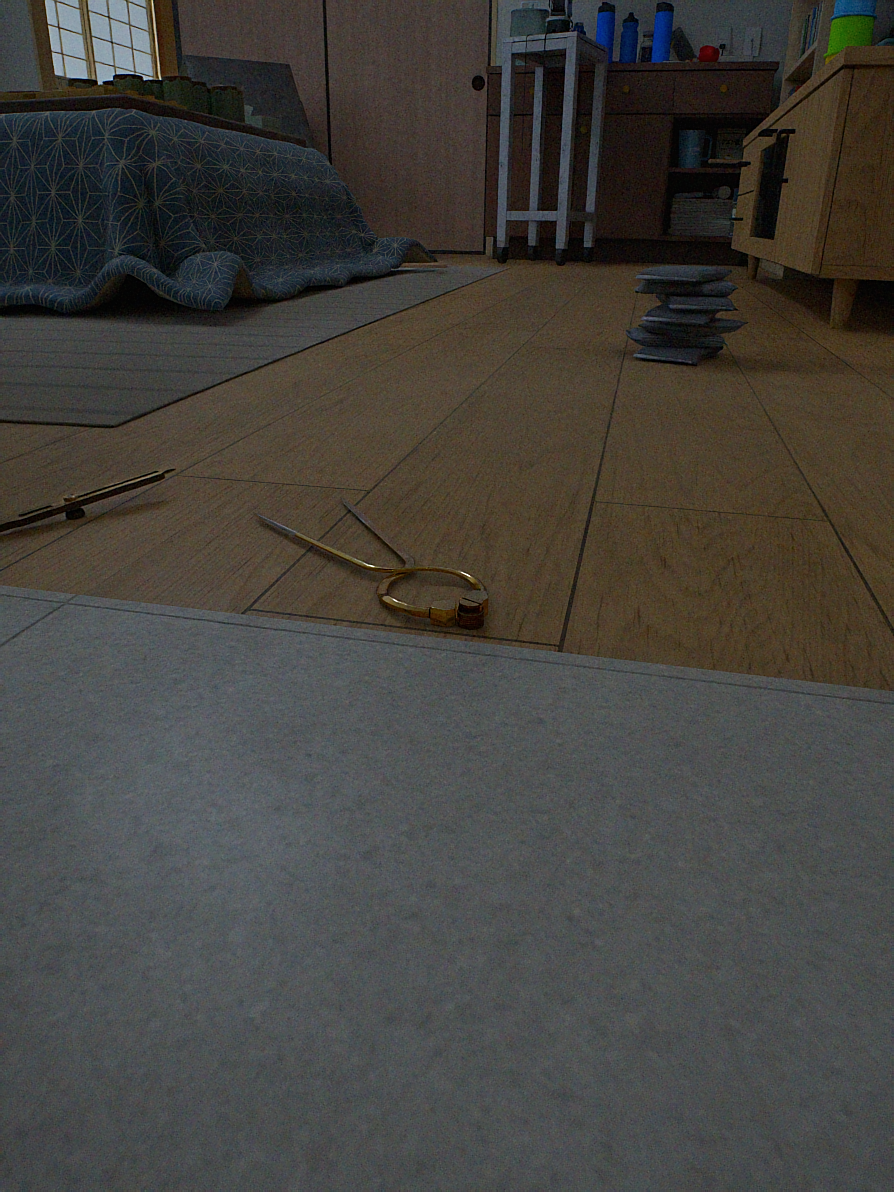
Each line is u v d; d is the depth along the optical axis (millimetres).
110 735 294
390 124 4087
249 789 267
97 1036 184
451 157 4086
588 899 225
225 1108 170
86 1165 158
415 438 691
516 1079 176
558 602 399
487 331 1352
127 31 6012
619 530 492
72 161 1552
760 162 2232
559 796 265
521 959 206
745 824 253
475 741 293
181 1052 181
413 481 579
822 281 2733
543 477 590
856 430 738
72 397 828
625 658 349
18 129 1579
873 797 265
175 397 827
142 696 318
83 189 1555
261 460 626
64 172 1551
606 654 352
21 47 4321
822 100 1409
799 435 717
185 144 1704
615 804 262
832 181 1326
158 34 6309
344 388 891
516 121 3544
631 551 461
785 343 1270
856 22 1595
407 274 2674
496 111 3546
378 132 4115
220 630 369
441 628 373
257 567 436
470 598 374
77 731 296
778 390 909
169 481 576
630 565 442
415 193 4197
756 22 3543
